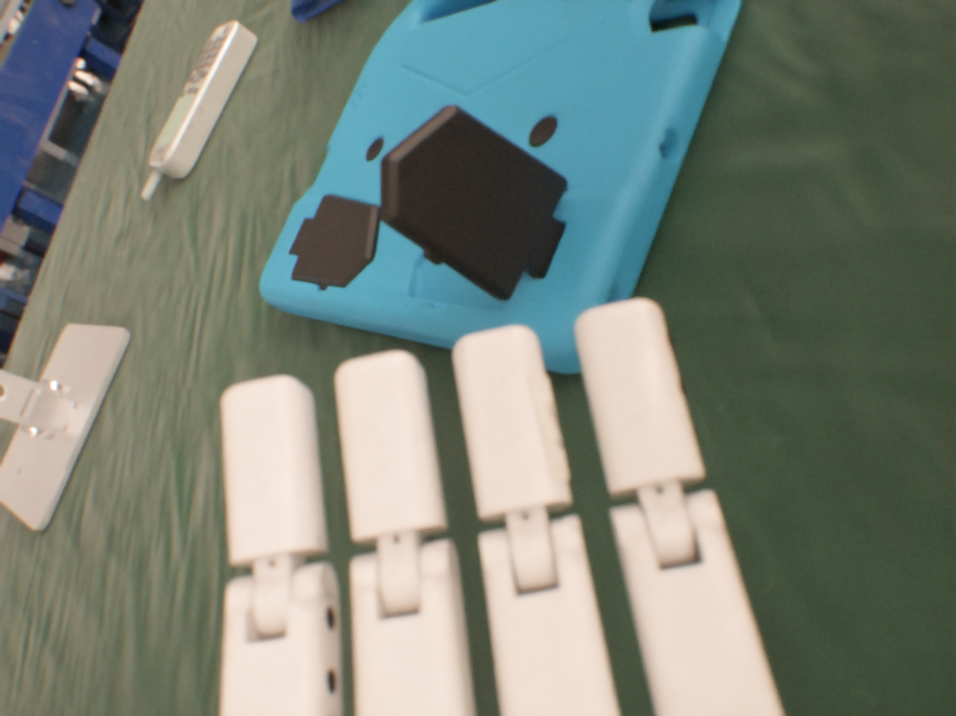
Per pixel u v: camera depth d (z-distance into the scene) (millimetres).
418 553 112
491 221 220
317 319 364
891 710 150
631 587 102
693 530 105
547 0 302
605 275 224
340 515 294
